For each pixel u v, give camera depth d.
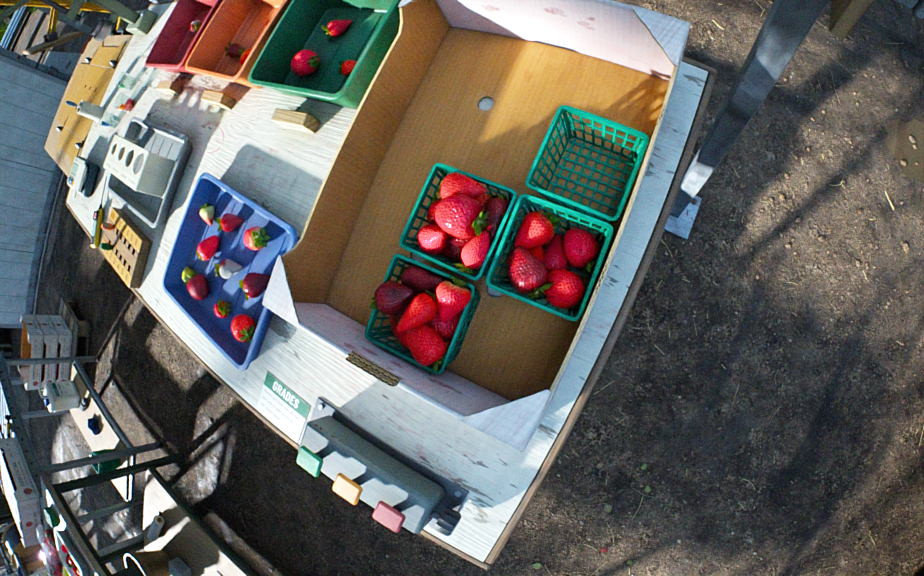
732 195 1.208
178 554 1.461
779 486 1.096
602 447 1.272
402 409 0.529
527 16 0.452
